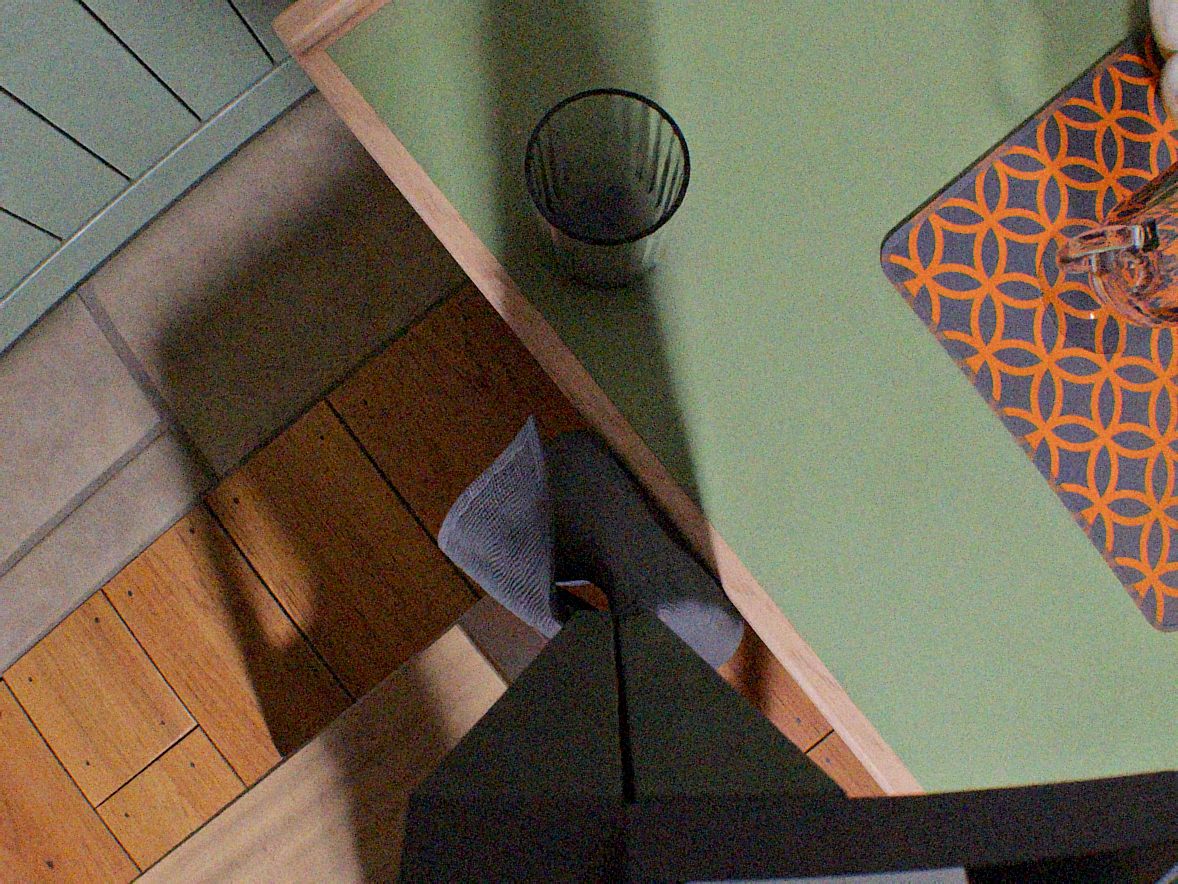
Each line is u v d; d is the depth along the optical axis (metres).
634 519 0.294
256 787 0.499
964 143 0.467
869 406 0.456
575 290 0.461
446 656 0.505
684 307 0.460
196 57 0.761
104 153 0.780
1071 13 0.473
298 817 0.498
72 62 0.655
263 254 1.036
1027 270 0.458
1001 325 0.456
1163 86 0.433
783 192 0.465
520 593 0.211
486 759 0.090
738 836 0.072
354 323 1.029
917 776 0.442
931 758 0.442
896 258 0.459
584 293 0.461
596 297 0.461
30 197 0.751
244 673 0.999
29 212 0.767
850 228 0.463
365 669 0.999
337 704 0.996
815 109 0.468
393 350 1.026
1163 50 0.444
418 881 0.074
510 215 0.464
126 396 1.024
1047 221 0.460
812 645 0.447
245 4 0.747
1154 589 0.445
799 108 0.468
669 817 0.073
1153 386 0.453
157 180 0.868
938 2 0.473
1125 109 0.465
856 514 0.452
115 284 1.035
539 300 0.461
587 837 0.077
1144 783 0.073
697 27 0.472
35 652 1.001
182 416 1.022
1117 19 0.473
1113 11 0.473
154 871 0.495
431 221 0.466
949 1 0.473
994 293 0.457
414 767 0.500
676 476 0.454
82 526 1.012
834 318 0.460
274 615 1.004
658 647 0.142
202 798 0.988
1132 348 0.455
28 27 0.591
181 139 0.848
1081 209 0.461
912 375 0.457
